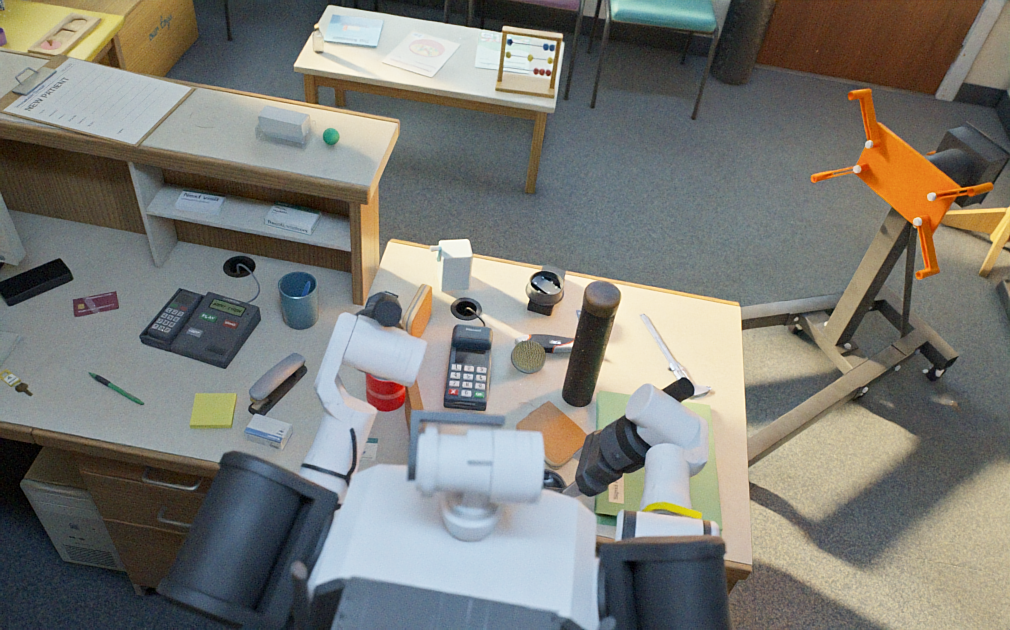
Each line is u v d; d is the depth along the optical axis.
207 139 1.678
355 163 1.678
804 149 3.845
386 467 0.874
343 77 3.099
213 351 1.711
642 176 3.571
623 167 3.600
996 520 2.577
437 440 0.769
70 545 2.094
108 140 1.640
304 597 0.739
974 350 3.073
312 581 0.821
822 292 3.197
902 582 2.398
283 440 1.592
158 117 1.703
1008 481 2.684
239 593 0.793
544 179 3.484
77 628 2.066
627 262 3.192
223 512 0.807
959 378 2.969
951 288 3.295
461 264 1.885
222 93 1.790
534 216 3.316
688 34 4.257
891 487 2.618
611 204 3.420
